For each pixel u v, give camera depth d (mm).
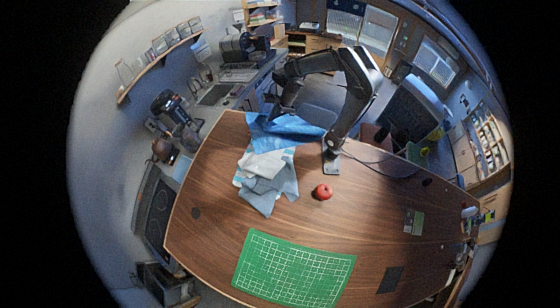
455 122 1558
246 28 1112
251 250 414
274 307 300
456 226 313
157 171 724
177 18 311
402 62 1878
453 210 377
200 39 682
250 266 384
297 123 566
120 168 381
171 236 405
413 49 1509
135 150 518
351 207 480
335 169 538
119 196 357
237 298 310
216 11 577
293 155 580
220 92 1096
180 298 483
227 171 552
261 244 425
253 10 915
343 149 589
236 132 639
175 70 644
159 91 591
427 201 449
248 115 678
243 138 622
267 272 376
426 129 1057
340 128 381
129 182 474
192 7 334
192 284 765
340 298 308
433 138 1636
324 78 2367
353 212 471
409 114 1212
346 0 1228
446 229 339
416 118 1134
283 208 488
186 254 378
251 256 403
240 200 500
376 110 1999
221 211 479
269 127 549
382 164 553
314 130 559
